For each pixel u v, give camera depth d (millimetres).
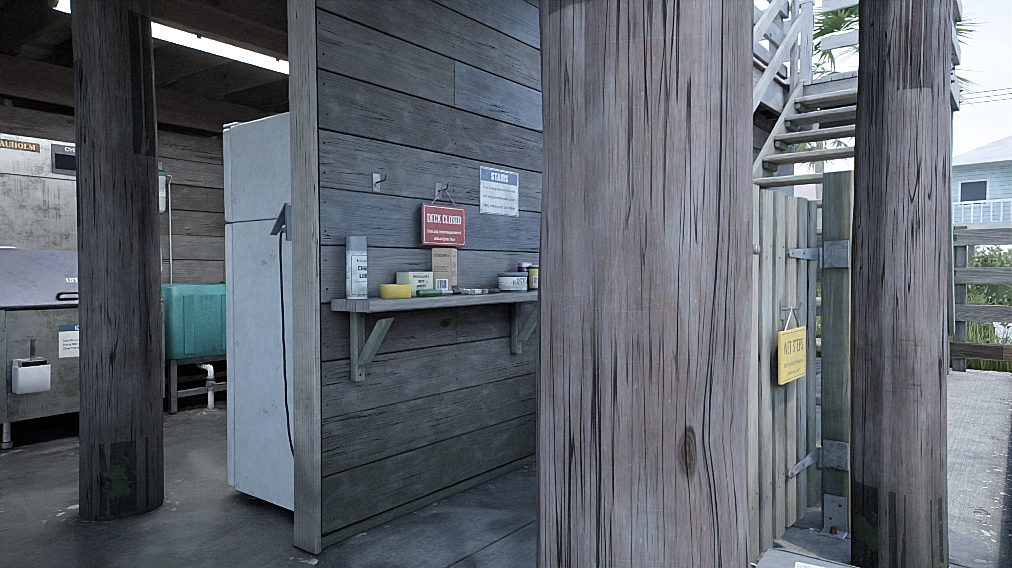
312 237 2015
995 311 5486
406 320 2323
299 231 2056
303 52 2019
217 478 2803
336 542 2130
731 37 684
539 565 759
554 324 716
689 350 667
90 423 2357
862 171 1888
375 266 2208
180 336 4060
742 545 721
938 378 1804
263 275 2404
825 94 5007
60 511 2458
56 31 4233
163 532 2241
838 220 2202
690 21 656
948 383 5076
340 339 2097
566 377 704
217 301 4240
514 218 2819
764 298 1826
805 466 2123
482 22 2637
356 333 2104
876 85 1849
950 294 5322
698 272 663
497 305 2732
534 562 1980
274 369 2372
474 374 2620
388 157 2249
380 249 2224
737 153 698
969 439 3432
